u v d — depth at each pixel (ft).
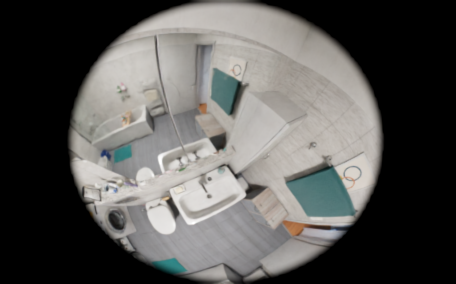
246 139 2.346
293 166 2.668
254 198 3.716
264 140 1.841
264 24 0.552
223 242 3.433
